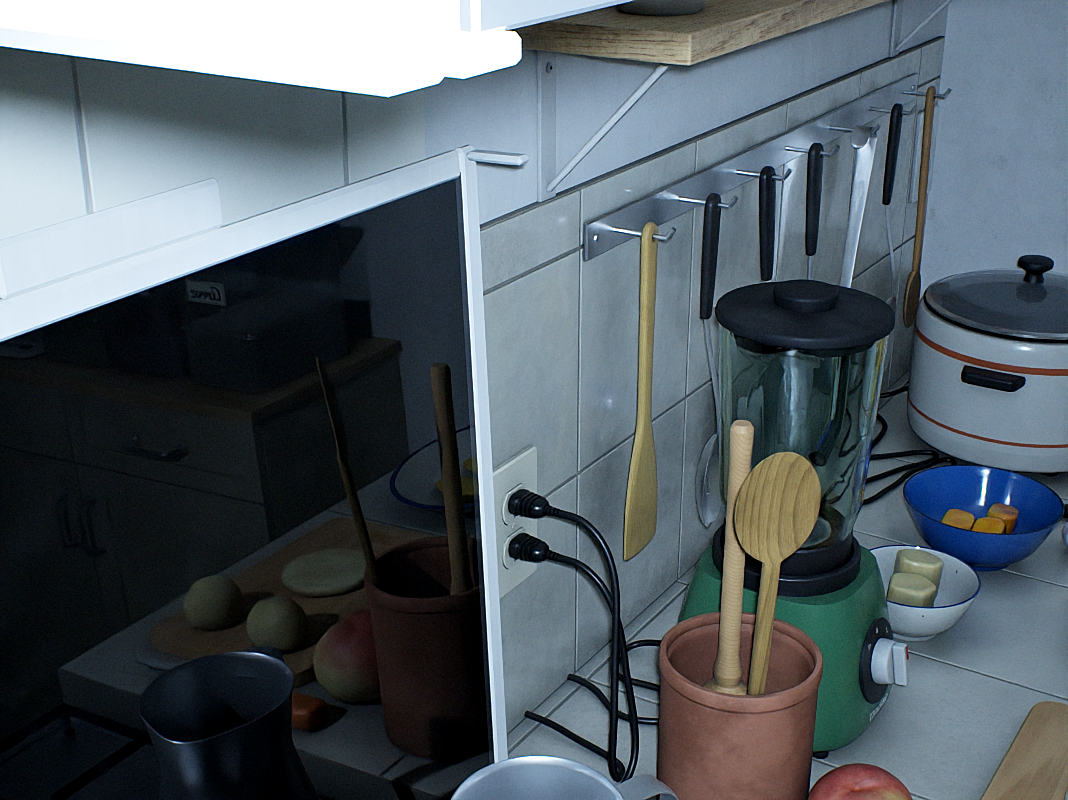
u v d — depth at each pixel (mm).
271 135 836
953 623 1350
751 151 1395
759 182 1355
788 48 1453
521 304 1106
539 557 1144
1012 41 1819
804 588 1178
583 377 1214
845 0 1096
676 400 1380
